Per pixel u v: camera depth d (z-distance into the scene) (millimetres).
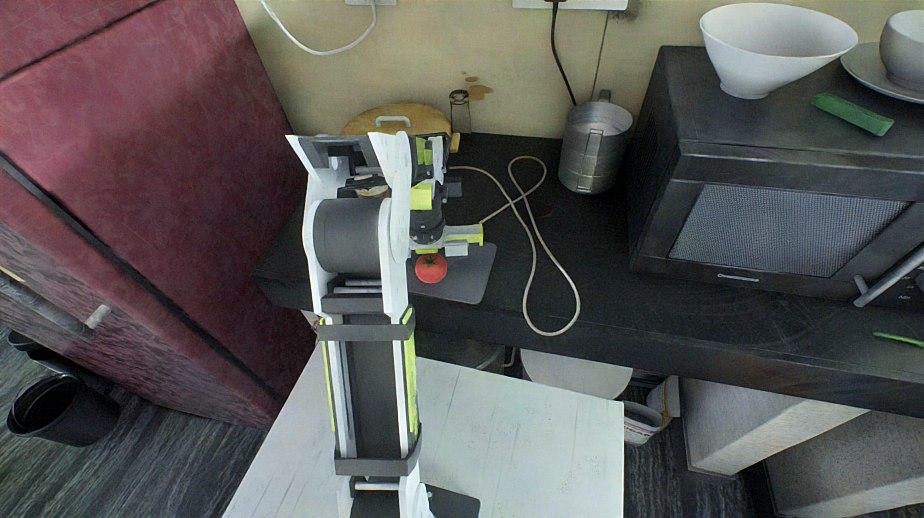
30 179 550
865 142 502
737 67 528
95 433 1357
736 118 551
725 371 658
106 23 605
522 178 912
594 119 856
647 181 668
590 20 789
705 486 1202
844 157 488
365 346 343
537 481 488
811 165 485
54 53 553
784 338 624
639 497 1193
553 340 704
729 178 523
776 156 496
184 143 758
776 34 593
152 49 676
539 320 668
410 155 334
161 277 749
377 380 350
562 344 708
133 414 1441
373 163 275
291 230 841
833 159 487
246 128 904
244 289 967
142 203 695
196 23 749
